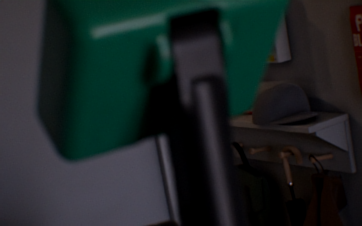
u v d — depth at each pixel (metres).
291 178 2.887
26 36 1.567
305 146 2.838
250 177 3.023
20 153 1.571
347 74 2.627
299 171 2.923
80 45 0.474
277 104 2.679
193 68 0.507
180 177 0.530
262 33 0.542
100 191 1.671
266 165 3.061
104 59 0.486
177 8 0.494
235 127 3.122
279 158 2.963
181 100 0.505
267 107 2.692
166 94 0.518
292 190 2.893
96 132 0.532
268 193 3.012
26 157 1.578
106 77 0.498
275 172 3.030
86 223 1.656
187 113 0.508
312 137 2.799
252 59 0.558
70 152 0.538
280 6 0.531
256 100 2.746
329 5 2.615
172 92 0.510
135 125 0.547
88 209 1.657
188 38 0.504
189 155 0.515
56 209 1.618
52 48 0.503
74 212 1.640
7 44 1.546
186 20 0.509
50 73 0.517
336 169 2.745
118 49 0.486
